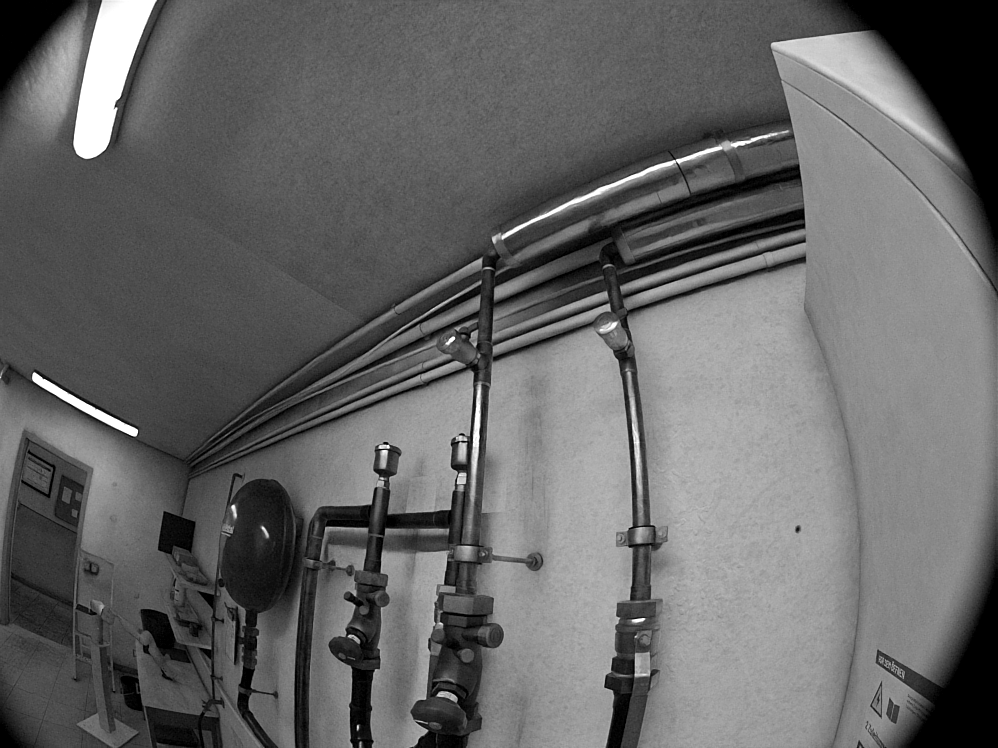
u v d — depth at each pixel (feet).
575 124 1.366
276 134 1.433
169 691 3.353
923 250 0.178
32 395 5.355
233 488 5.485
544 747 1.168
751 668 0.803
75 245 1.750
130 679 4.767
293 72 1.092
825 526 0.828
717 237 1.567
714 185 1.186
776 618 0.834
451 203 1.926
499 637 1.086
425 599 2.015
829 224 0.568
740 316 1.379
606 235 1.998
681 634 1.086
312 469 3.557
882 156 0.179
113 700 3.728
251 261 2.356
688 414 1.441
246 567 2.553
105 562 6.419
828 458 0.905
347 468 3.097
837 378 0.879
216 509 6.015
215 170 1.568
